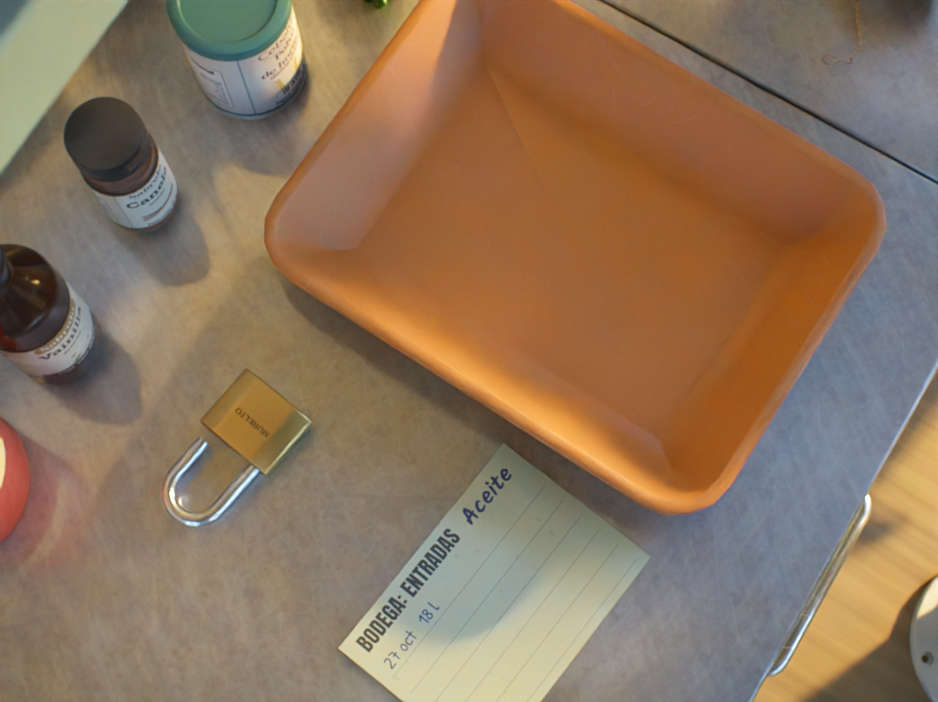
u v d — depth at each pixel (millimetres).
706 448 857
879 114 934
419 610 860
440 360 852
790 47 946
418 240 913
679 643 856
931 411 1088
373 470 882
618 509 875
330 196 896
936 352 897
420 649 855
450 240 913
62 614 863
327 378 896
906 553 1063
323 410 891
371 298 878
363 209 913
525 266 909
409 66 908
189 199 924
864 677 1043
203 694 851
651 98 908
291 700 850
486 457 883
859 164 926
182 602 864
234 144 933
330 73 944
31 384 896
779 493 877
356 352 899
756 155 896
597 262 909
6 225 921
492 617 859
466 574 865
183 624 861
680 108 902
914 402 889
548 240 913
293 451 885
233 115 934
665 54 945
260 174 928
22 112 299
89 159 819
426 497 878
